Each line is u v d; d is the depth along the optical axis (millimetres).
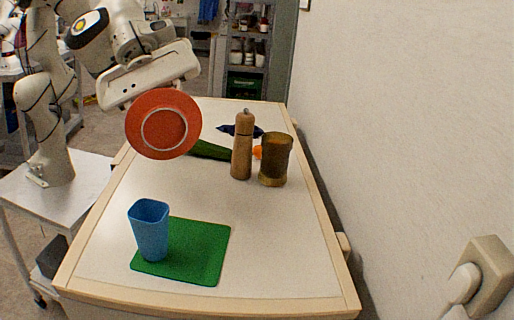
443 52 436
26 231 1529
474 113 364
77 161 1126
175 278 496
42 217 797
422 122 498
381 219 619
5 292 1076
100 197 672
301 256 592
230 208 712
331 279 539
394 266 537
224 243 598
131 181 755
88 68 631
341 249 635
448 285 292
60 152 942
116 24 564
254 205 734
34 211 805
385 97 644
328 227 682
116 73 549
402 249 520
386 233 590
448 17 415
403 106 566
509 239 274
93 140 2792
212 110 1295
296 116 1580
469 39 369
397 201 563
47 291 1005
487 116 337
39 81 810
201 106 1327
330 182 981
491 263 255
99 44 578
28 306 1067
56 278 431
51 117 879
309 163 1261
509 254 264
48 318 1056
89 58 590
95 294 427
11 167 1903
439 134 447
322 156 1090
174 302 452
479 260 273
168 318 452
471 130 370
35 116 837
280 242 625
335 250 614
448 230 398
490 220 314
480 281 262
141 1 7201
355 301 490
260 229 656
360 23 791
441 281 389
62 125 936
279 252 597
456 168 398
